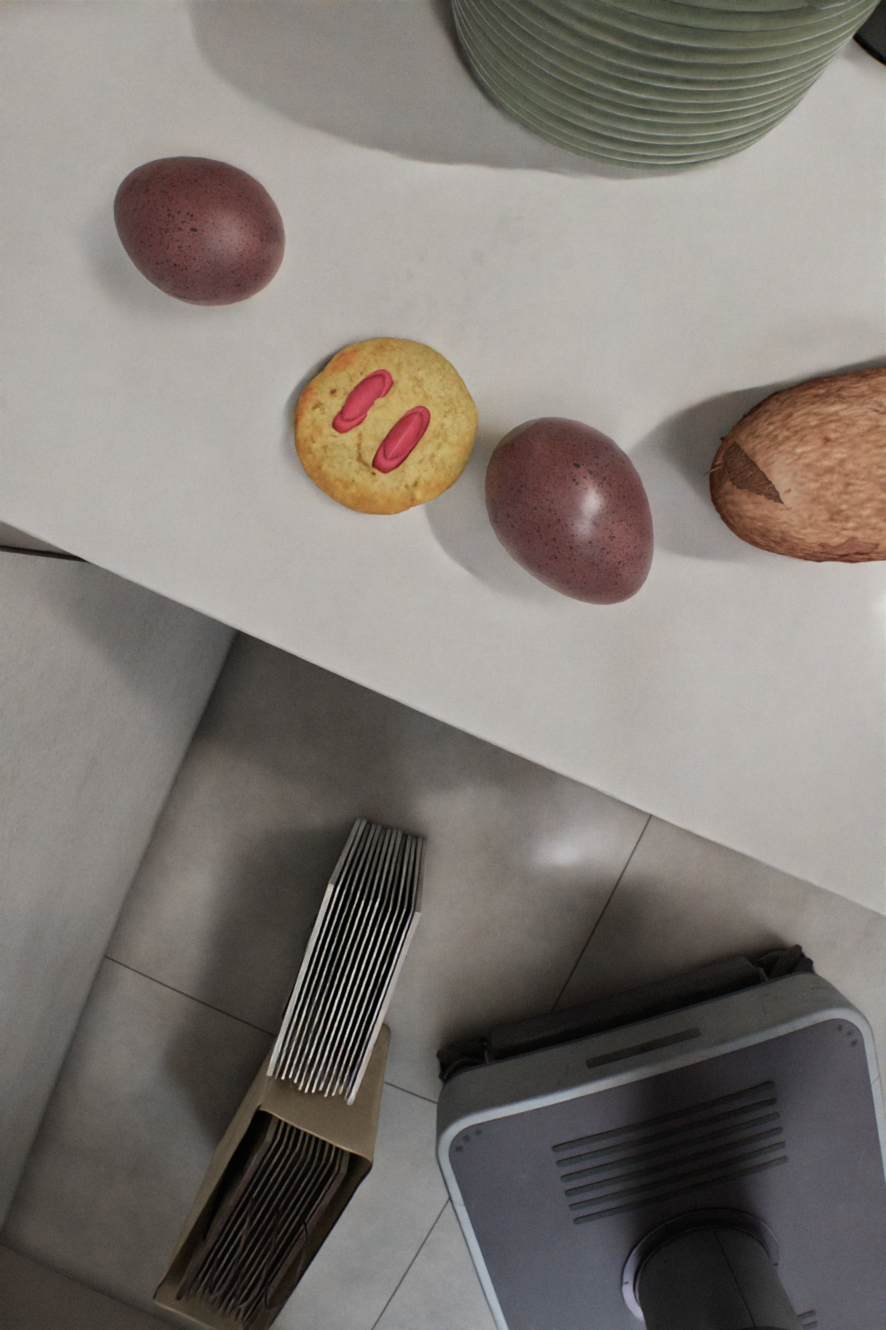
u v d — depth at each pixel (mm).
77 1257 1408
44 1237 1407
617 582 370
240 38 400
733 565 412
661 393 407
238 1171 1103
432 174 403
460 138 402
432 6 397
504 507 365
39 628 646
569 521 354
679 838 1347
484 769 1345
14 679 640
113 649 830
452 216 404
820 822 418
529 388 408
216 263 357
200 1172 1393
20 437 413
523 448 360
